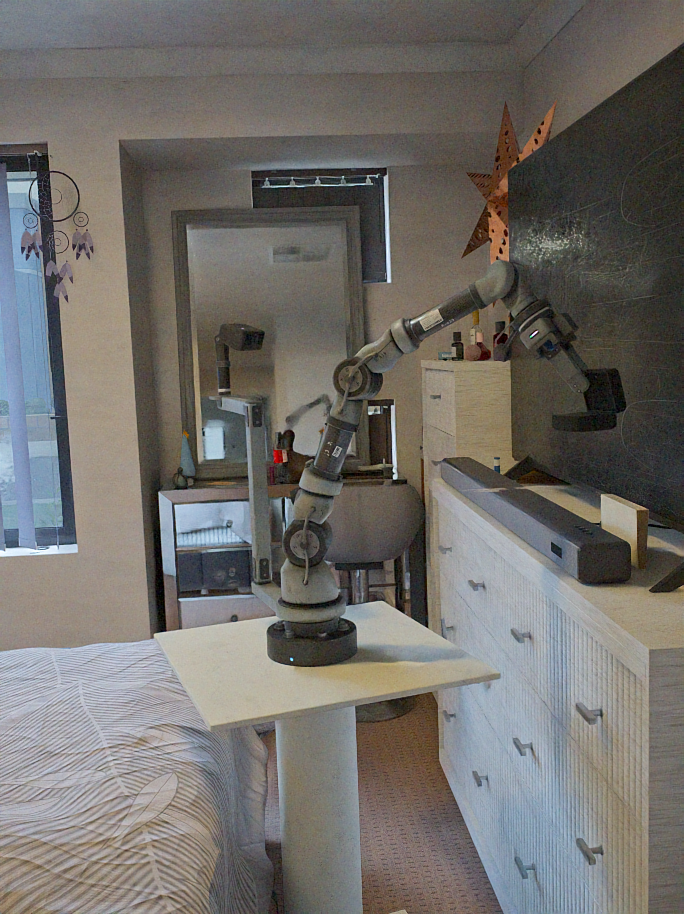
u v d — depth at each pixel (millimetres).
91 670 2266
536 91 3310
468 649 2453
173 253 3990
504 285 1520
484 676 1587
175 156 3699
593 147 1965
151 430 3923
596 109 1938
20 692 2129
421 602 4309
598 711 1444
